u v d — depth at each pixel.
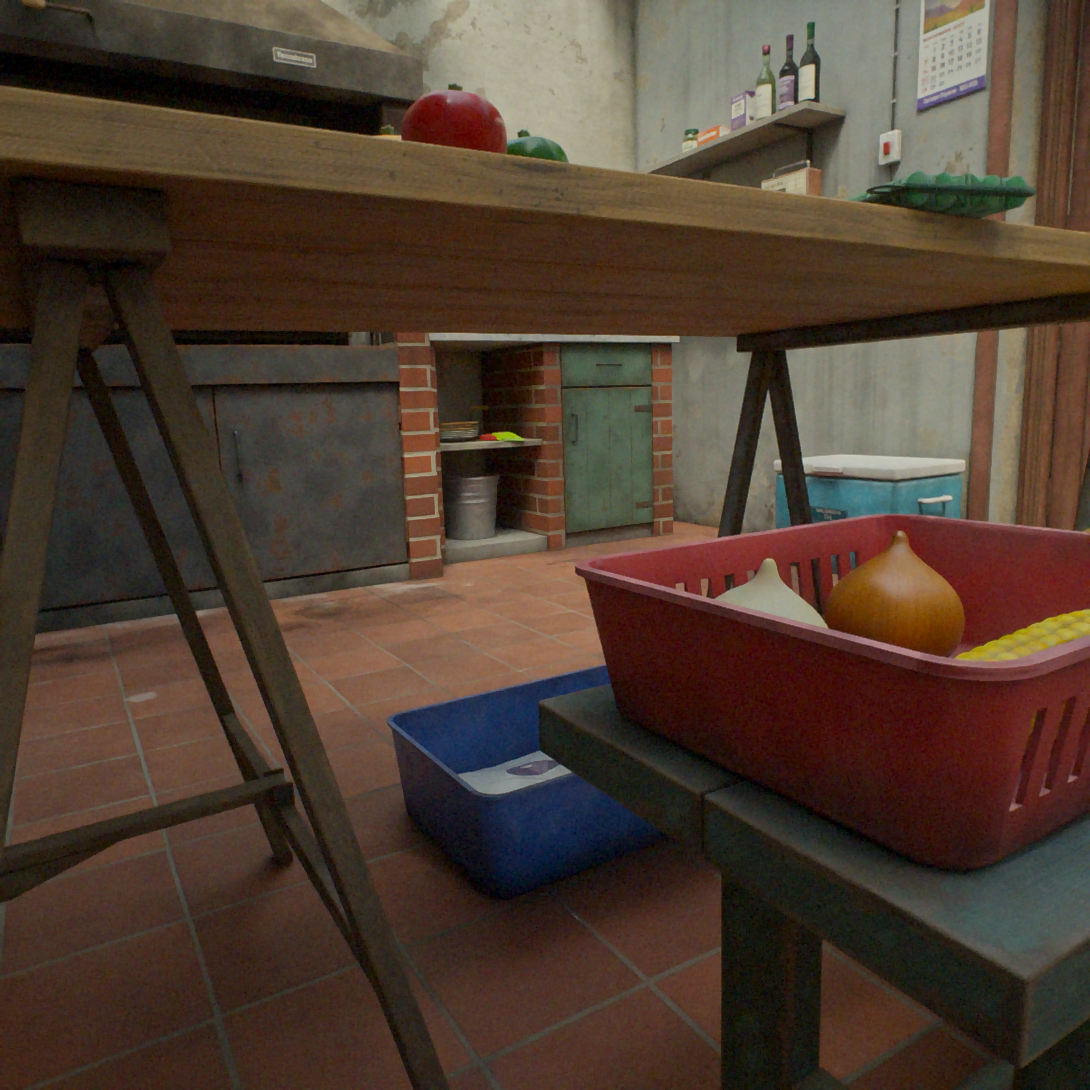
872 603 0.447
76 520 2.429
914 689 0.262
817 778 0.310
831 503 2.824
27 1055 0.813
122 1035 0.835
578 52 3.901
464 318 1.052
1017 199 0.664
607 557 0.434
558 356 3.379
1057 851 0.291
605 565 0.433
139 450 2.489
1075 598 0.457
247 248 0.557
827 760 0.303
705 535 3.738
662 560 0.453
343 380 2.752
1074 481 2.849
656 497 3.732
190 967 0.935
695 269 0.716
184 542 2.587
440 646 2.151
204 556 2.622
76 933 1.004
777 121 3.109
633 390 3.591
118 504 2.479
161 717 1.713
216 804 0.788
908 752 0.271
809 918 0.298
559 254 0.620
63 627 2.450
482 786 1.171
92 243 0.392
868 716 0.281
